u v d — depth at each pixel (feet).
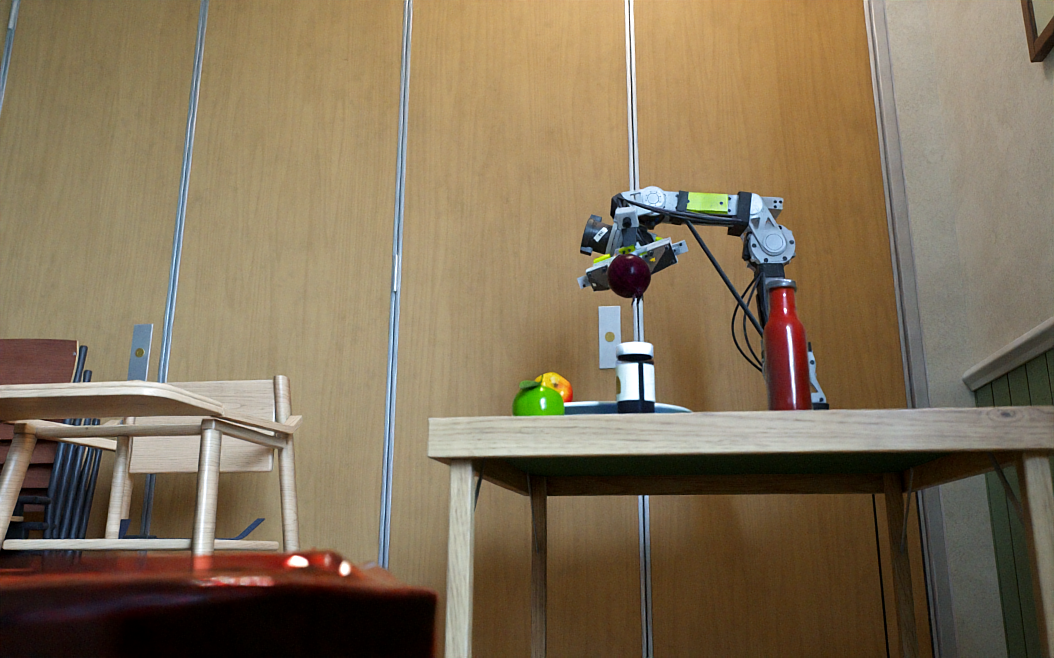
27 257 8.351
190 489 7.532
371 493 7.293
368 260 7.828
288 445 6.148
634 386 4.154
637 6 8.077
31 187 8.544
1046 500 3.341
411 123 8.113
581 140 7.820
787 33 7.790
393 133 8.114
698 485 5.821
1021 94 5.624
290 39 8.540
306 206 8.054
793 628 6.566
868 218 7.264
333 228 7.958
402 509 7.221
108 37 8.864
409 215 7.880
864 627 6.498
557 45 8.096
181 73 8.625
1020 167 5.685
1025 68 5.548
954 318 6.810
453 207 7.837
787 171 7.468
